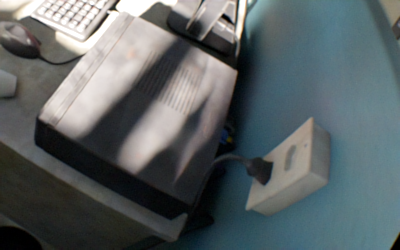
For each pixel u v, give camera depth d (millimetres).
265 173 314
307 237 218
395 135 161
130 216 463
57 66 629
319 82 362
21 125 533
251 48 836
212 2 568
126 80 520
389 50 210
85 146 432
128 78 523
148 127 470
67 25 681
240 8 907
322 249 184
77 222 675
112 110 478
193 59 582
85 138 440
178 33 750
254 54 778
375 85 221
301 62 455
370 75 237
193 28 626
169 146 454
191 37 743
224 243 385
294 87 443
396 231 105
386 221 123
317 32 430
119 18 614
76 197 563
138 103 495
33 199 715
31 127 535
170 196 410
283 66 533
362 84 249
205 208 549
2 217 1086
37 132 473
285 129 408
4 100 558
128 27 603
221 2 558
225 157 338
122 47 566
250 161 327
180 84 536
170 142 459
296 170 263
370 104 220
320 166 248
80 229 706
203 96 528
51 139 465
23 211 863
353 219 167
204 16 596
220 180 563
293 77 464
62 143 456
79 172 499
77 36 670
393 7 216
